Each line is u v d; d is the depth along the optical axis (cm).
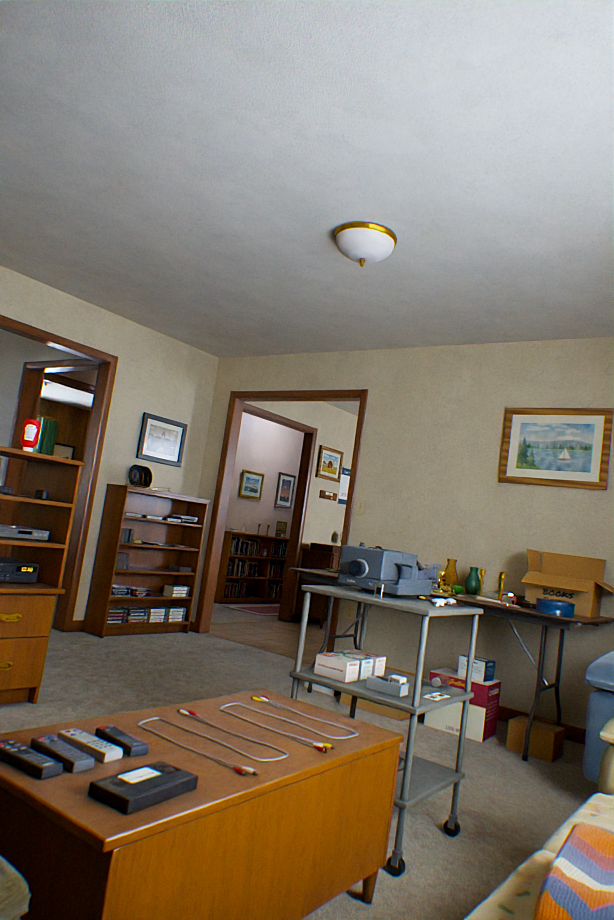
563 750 366.9
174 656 467.2
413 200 285.4
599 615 385.7
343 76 214.6
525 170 252.1
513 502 433.7
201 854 126.9
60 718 302.1
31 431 314.2
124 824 114.5
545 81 204.2
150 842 116.4
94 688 358.4
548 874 107.9
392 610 470.7
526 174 254.6
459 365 472.0
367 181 275.5
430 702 216.3
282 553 882.1
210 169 283.5
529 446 431.5
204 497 594.8
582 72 198.4
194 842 125.2
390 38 195.7
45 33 214.2
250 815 138.1
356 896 187.5
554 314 392.1
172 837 120.5
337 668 230.7
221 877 131.8
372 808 179.5
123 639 500.7
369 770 177.1
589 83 202.4
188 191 305.5
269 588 864.4
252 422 847.3
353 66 209.4
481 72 204.2
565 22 181.1
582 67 196.4
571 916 99.1
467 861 218.5
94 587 508.2
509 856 226.7
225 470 587.4
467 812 259.6
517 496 432.8
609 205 267.9
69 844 116.1
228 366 604.5
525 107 217.1
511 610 345.9
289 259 366.5
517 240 308.0
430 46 196.6
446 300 394.0
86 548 509.1
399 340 484.1
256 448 856.1
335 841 165.3
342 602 495.2
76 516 509.8
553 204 273.0
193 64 219.0
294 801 150.4
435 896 193.5
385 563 236.1
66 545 325.9
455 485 458.8
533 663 371.0
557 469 418.9
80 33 211.9
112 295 473.7
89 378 651.0
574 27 182.3
